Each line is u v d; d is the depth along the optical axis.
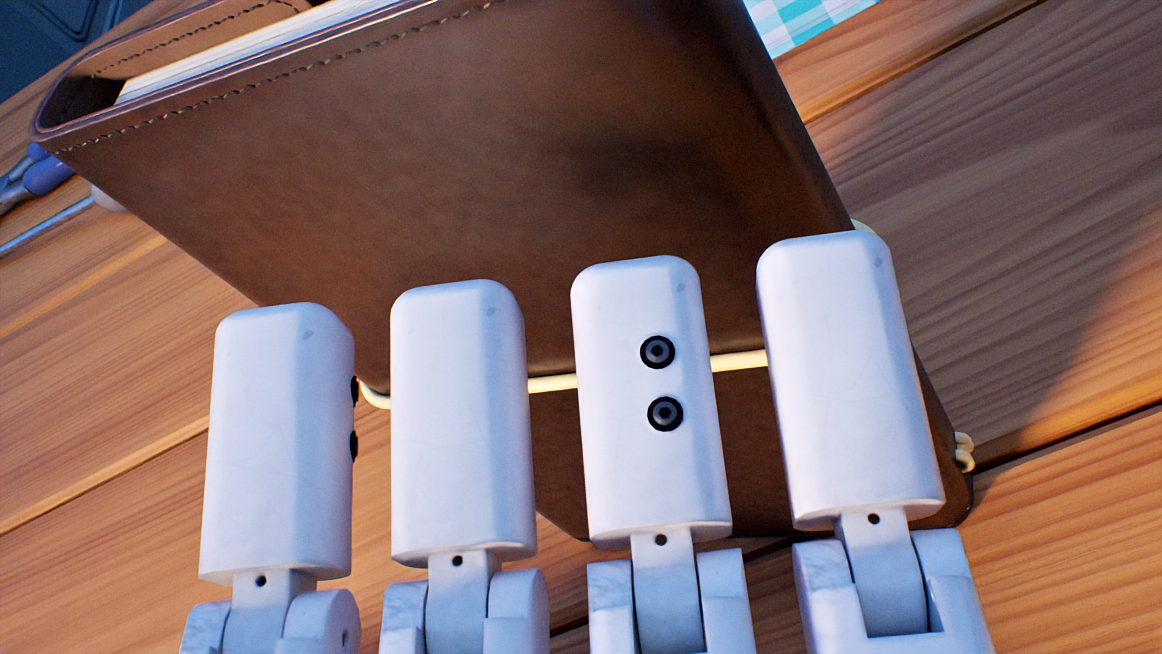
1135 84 0.264
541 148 0.134
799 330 0.098
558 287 0.163
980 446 0.234
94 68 0.162
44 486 0.422
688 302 0.102
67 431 0.436
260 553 0.097
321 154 0.143
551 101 0.126
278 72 0.130
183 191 0.157
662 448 0.096
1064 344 0.236
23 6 1.672
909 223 0.276
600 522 0.095
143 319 0.455
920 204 0.278
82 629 0.360
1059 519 0.217
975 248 0.262
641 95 0.123
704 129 0.127
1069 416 0.228
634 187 0.138
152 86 0.157
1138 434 0.218
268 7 0.145
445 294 0.105
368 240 0.160
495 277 0.164
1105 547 0.209
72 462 0.421
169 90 0.138
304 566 0.099
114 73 0.163
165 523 0.369
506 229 0.152
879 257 0.100
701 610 0.094
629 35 0.115
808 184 0.143
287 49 0.127
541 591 0.098
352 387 0.111
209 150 0.146
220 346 0.107
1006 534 0.220
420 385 0.101
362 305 0.179
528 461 0.103
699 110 0.124
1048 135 0.269
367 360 0.198
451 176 0.143
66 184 0.579
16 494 0.429
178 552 0.356
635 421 0.097
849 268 0.100
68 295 0.509
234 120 0.140
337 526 0.102
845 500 0.091
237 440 0.102
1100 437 0.221
